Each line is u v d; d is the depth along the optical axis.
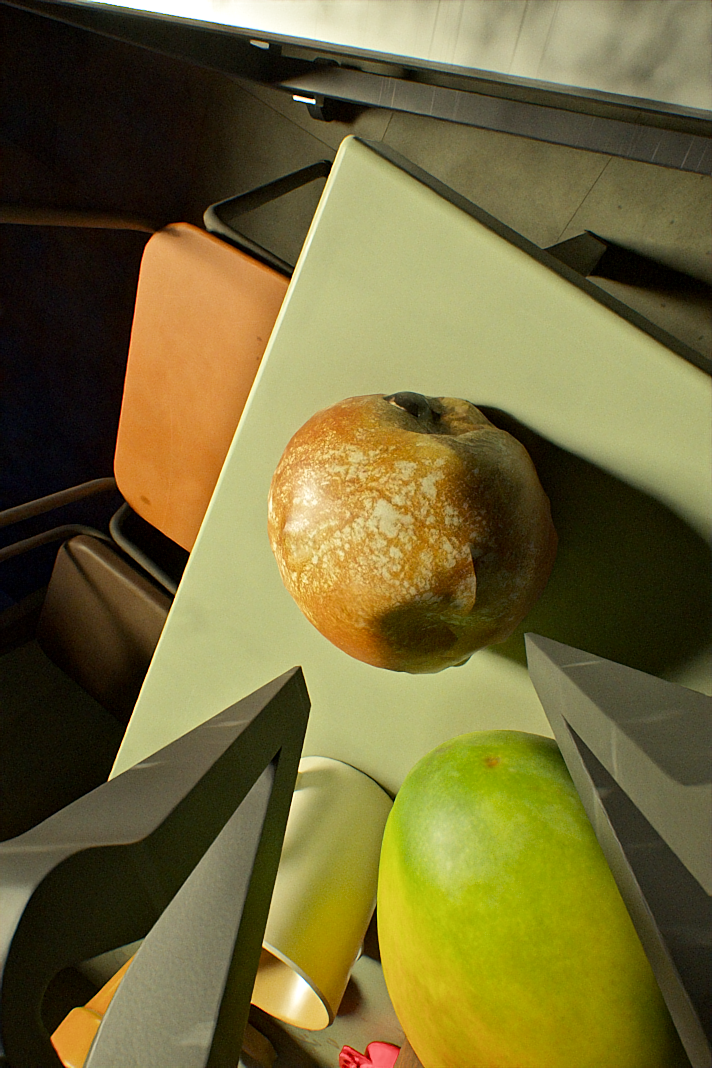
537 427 0.178
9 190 1.126
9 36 0.968
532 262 0.157
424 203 0.161
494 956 0.155
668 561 0.181
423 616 0.164
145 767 0.082
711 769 0.057
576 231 0.763
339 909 0.256
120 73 0.919
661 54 0.222
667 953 0.067
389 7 0.251
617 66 0.229
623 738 0.068
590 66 0.233
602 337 0.158
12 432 1.508
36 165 1.071
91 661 0.997
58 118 1.005
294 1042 0.611
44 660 1.259
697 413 0.157
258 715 0.095
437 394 0.187
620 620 0.199
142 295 0.569
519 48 0.239
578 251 0.547
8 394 1.438
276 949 0.233
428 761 0.198
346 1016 0.505
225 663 0.315
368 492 0.153
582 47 0.231
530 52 0.239
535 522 0.159
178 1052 0.070
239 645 0.301
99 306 1.174
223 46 0.568
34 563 1.786
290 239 0.934
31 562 1.789
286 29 0.272
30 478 1.576
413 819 0.184
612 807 0.082
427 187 0.160
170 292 0.553
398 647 0.172
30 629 1.286
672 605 0.188
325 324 0.191
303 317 0.193
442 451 0.156
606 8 0.223
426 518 0.150
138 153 0.973
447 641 0.175
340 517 0.156
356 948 0.262
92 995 0.926
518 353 0.170
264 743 0.096
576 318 0.159
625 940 0.152
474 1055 0.161
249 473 0.238
